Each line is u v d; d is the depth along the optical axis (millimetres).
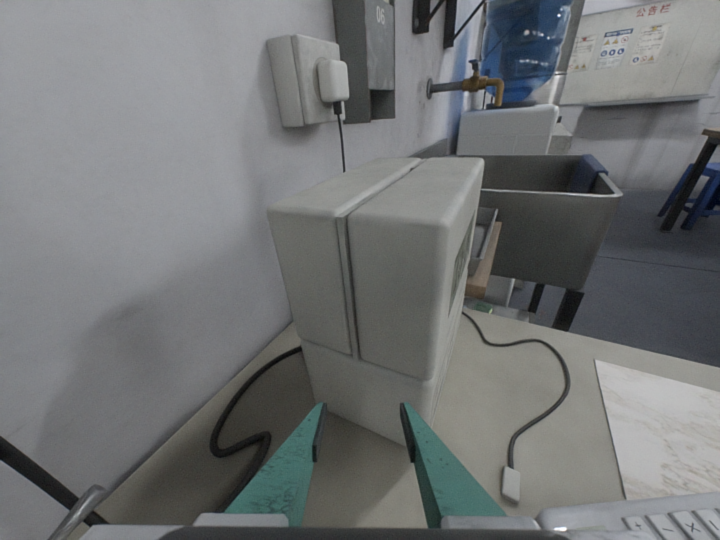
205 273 288
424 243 138
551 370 307
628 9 2527
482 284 408
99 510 226
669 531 176
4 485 187
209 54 250
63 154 182
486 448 244
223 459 252
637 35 2574
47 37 167
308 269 187
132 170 217
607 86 2819
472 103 1421
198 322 292
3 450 151
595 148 3098
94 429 227
